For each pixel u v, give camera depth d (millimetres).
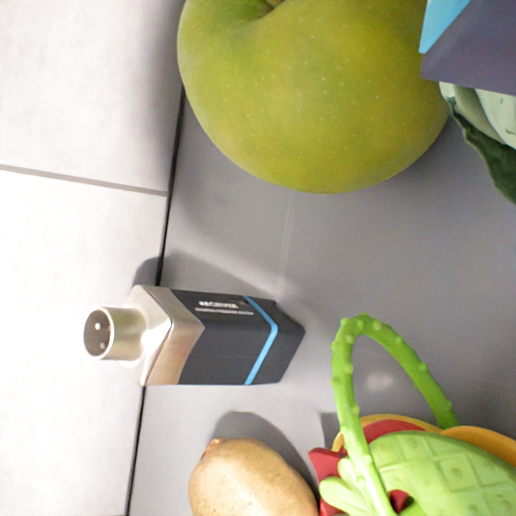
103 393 498
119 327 387
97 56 477
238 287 474
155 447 504
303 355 444
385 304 417
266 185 468
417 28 350
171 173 512
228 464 411
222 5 358
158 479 501
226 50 348
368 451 349
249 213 474
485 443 346
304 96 340
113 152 488
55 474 485
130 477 514
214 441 427
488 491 329
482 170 392
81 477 495
